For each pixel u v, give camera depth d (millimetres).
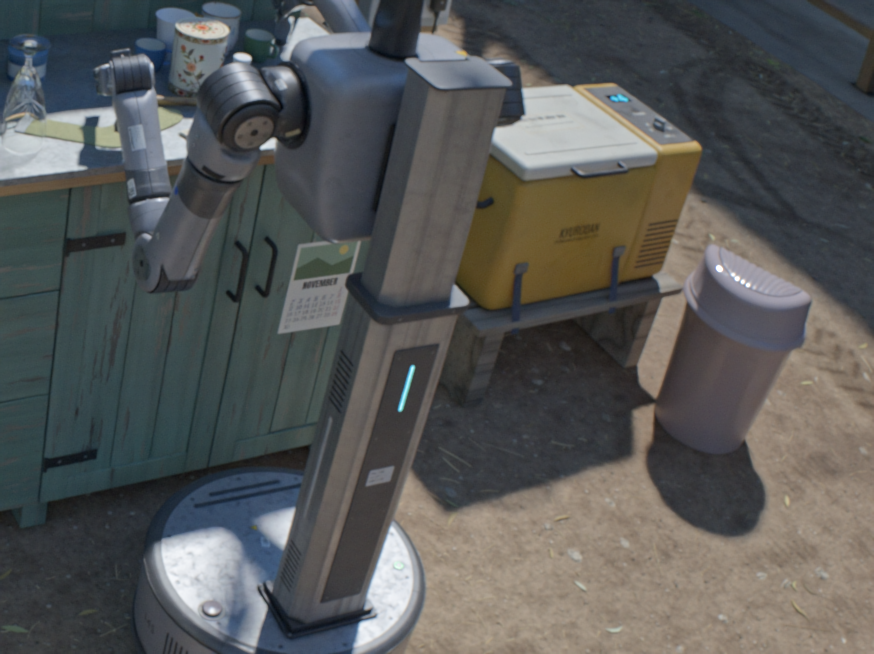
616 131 3032
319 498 2065
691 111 4889
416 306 1858
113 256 2389
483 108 1690
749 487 2984
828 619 2606
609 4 5842
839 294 3805
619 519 2872
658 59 5323
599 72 5096
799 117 5010
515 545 2788
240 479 2530
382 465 2018
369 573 2181
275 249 2461
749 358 2890
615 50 5337
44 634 2518
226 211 2423
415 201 1755
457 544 2785
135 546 2731
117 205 2319
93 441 2640
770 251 3993
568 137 2970
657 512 2897
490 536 2809
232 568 2332
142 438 2686
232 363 2647
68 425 2581
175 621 2243
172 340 2560
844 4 6578
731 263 2916
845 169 4628
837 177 4555
